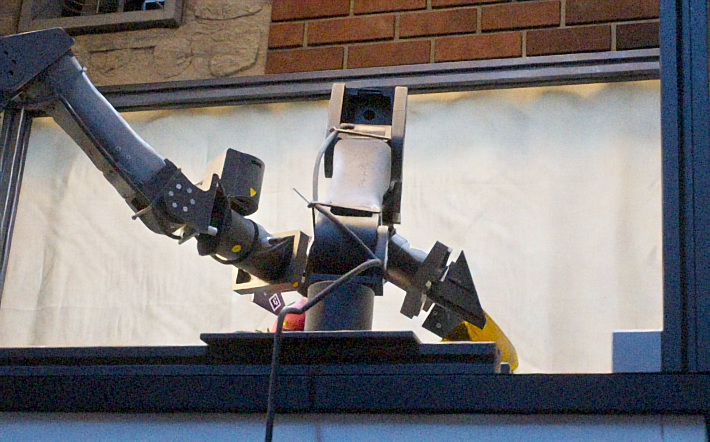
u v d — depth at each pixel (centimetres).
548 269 222.9
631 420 104.4
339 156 143.4
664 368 104.2
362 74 239.4
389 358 112.3
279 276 169.1
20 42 152.5
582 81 230.5
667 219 108.4
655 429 103.6
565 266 223.3
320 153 137.9
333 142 147.3
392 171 148.8
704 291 105.5
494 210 230.1
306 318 121.8
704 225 107.4
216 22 341.1
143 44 344.1
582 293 221.5
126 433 115.4
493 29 315.9
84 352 119.5
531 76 230.4
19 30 353.9
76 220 250.9
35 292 249.6
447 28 319.4
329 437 110.4
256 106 249.0
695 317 105.1
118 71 343.9
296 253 167.3
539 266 224.0
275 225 239.7
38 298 248.8
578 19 310.5
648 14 306.0
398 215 172.5
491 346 109.7
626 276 219.0
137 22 344.6
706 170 109.0
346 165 140.4
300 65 326.9
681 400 102.9
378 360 112.5
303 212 238.4
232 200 163.5
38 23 353.0
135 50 345.0
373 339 111.8
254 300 173.5
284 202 240.4
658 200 222.7
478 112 237.0
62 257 248.5
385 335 110.9
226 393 113.1
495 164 233.1
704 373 103.4
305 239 169.1
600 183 226.6
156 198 157.1
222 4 341.5
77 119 154.5
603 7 309.8
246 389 112.8
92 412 117.0
